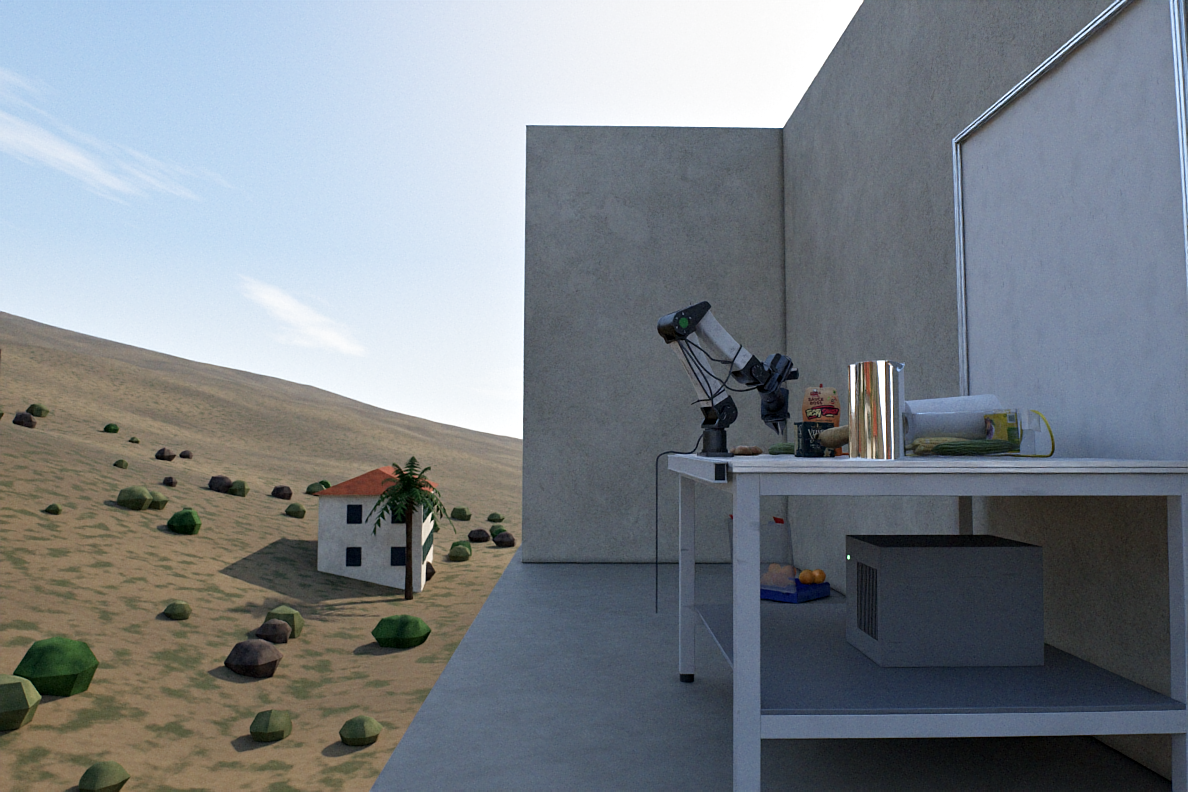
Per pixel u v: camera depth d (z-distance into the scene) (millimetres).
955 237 2731
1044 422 2234
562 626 3386
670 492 5230
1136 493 1607
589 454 5239
